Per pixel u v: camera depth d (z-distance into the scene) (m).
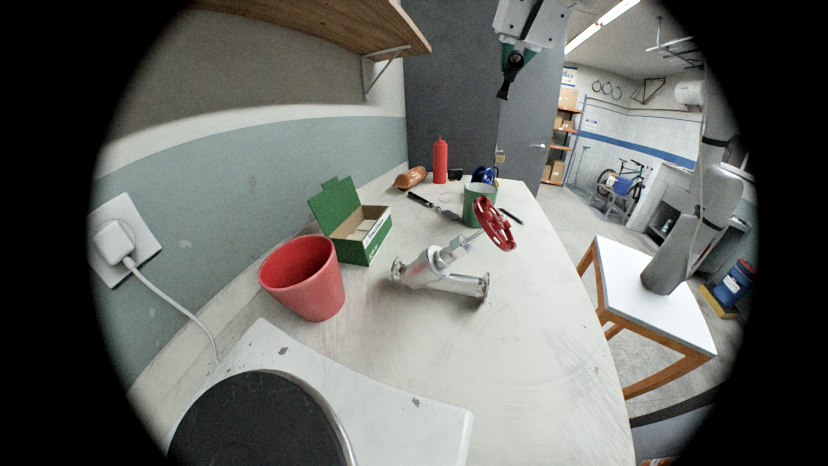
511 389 0.152
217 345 0.169
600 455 0.076
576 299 0.236
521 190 0.645
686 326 0.180
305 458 0.066
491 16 0.431
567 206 2.627
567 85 2.625
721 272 0.749
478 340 0.203
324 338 0.205
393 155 0.740
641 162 2.228
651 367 0.610
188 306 0.150
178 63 0.076
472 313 0.236
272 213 0.286
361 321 0.229
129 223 0.075
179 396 0.094
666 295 0.256
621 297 0.284
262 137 0.234
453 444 0.086
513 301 0.247
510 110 1.161
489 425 0.126
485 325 0.220
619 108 2.415
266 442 0.067
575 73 2.421
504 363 0.176
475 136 0.745
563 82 2.621
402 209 0.513
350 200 0.365
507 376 0.164
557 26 0.161
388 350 0.197
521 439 0.110
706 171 0.140
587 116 2.817
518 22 0.169
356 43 0.315
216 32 0.097
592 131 2.943
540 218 0.457
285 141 0.279
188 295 0.151
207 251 0.180
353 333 0.214
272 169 0.268
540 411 0.128
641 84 1.802
